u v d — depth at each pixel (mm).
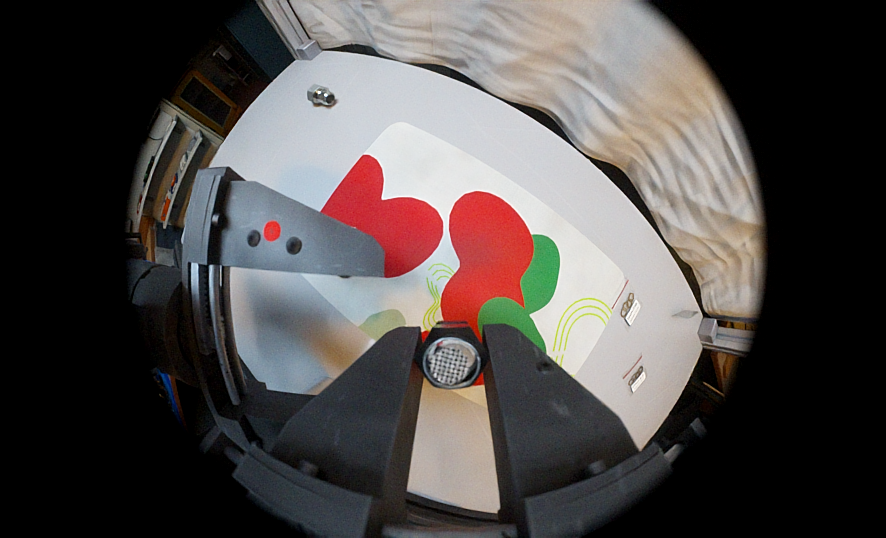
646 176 155
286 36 155
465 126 193
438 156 187
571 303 167
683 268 339
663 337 157
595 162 388
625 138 135
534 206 179
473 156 188
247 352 169
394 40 173
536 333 165
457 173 184
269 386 163
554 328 165
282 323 173
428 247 177
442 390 163
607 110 120
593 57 91
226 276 55
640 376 150
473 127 193
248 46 538
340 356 169
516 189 181
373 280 175
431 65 838
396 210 181
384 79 207
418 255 176
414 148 188
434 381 57
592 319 165
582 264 171
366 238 69
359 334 171
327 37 201
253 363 167
